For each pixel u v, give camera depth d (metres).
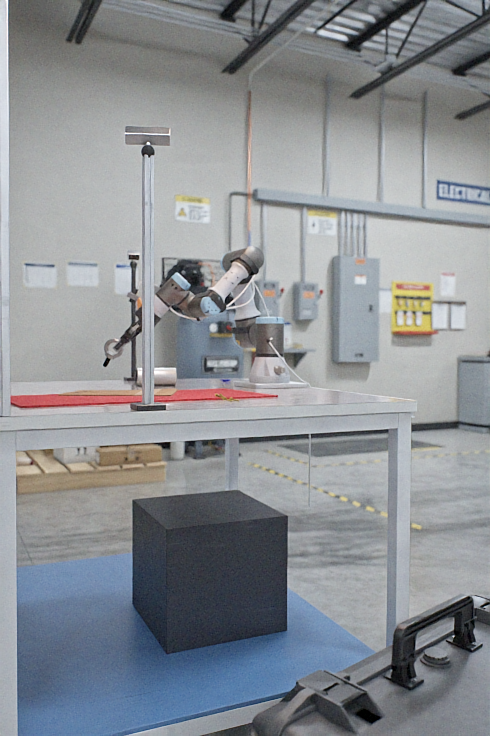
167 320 6.269
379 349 7.350
